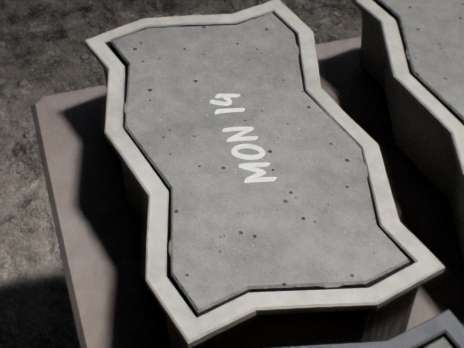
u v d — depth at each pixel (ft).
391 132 2.012
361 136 1.697
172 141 1.688
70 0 3.707
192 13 3.626
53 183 1.909
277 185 1.605
